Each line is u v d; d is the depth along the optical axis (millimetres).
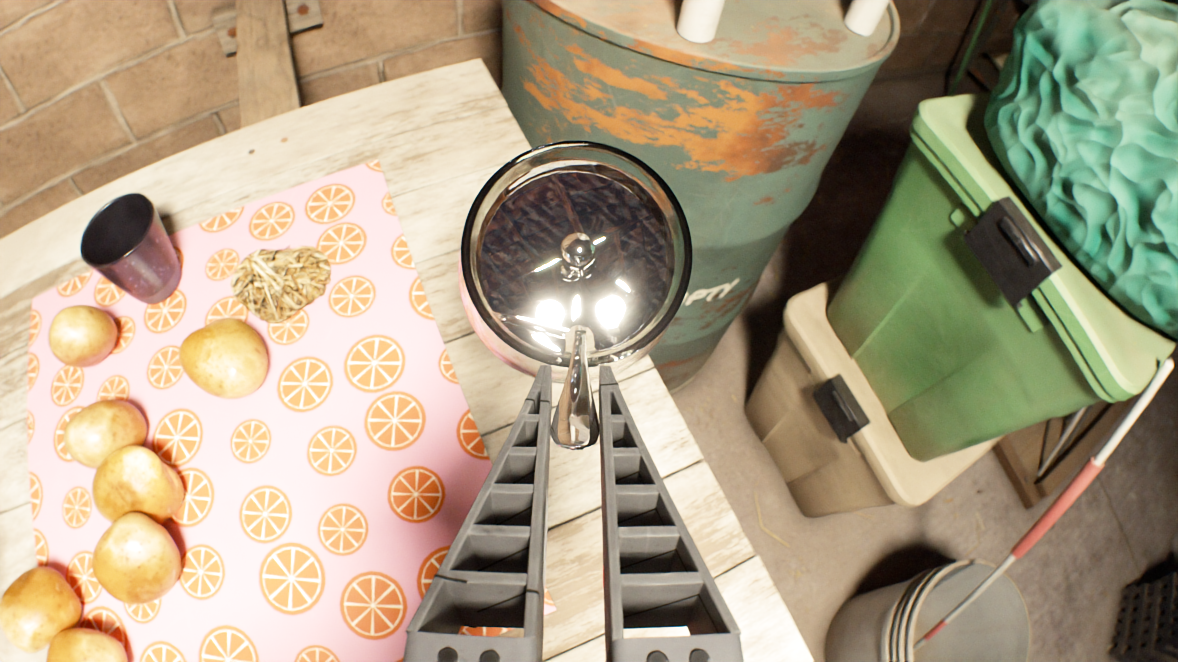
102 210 448
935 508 1317
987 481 1363
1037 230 525
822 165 793
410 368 516
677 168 696
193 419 466
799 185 784
